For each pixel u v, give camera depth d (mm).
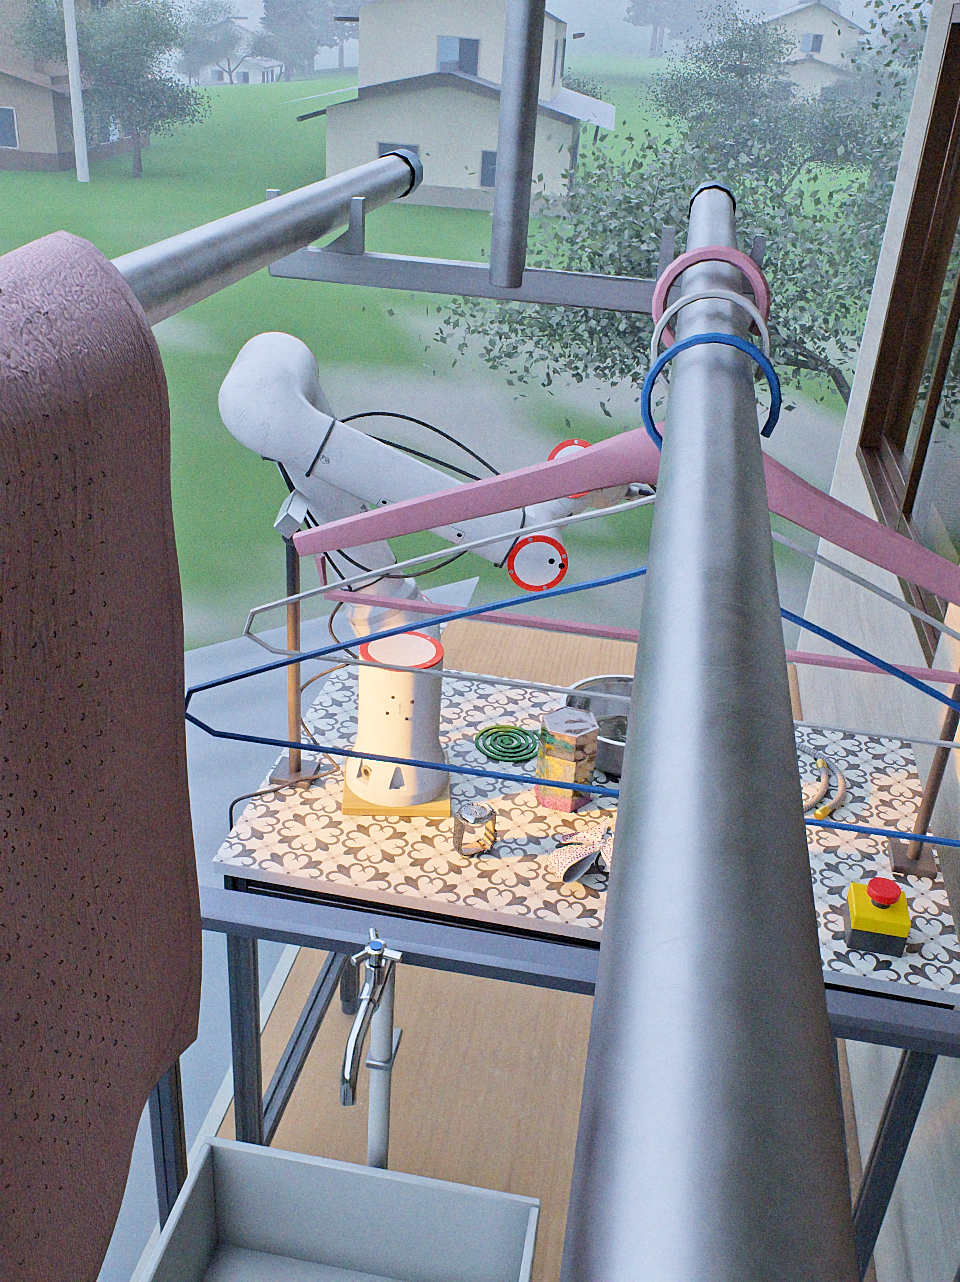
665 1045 131
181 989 577
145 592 467
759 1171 116
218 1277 1518
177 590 492
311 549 661
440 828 1676
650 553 284
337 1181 1464
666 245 701
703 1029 132
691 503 282
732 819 167
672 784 177
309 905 1413
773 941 147
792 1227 112
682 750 185
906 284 3077
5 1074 384
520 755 1850
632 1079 130
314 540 658
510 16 658
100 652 435
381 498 1514
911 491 2668
